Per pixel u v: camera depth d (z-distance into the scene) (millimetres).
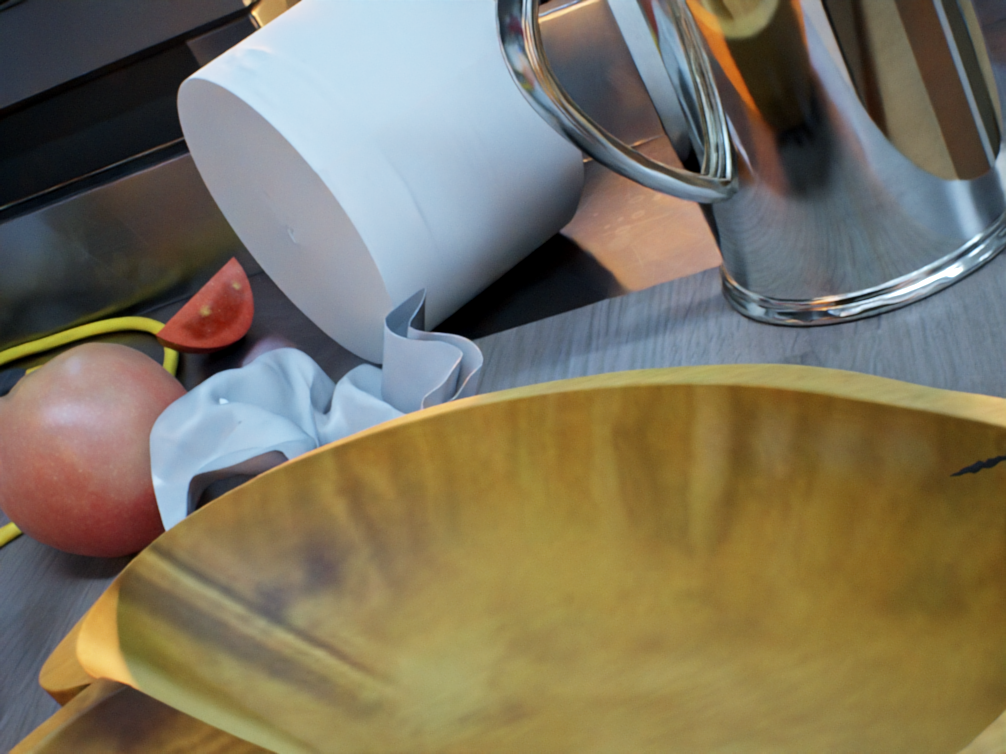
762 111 503
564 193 645
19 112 836
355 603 470
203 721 407
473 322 660
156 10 771
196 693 452
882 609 385
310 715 451
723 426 416
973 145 518
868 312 530
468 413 458
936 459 367
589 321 612
